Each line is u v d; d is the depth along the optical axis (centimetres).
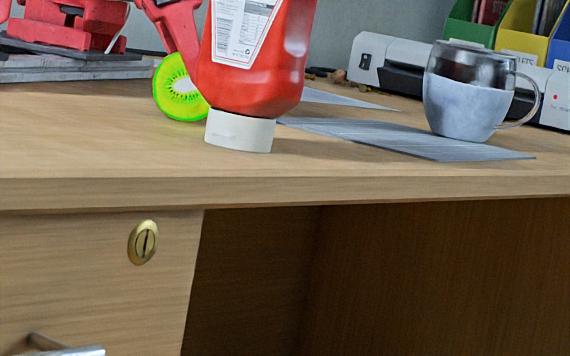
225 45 104.5
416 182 112.6
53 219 83.1
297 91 104.1
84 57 133.2
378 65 199.7
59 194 80.8
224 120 104.4
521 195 128.4
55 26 136.3
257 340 220.3
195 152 98.8
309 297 227.6
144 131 105.4
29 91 118.4
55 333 85.3
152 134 104.4
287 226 220.2
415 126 153.4
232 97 103.8
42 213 80.6
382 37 200.9
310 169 101.1
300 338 228.6
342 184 104.1
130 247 89.0
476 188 121.0
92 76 138.0
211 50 105.4
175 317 94.3
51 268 83.8
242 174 94.4
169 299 93.4
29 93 116.8
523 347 207.0
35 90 120.0
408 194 112.1
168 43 118.7
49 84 127.1
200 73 106.0
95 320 88.0
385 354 219.9
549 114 185.4
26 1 140.0
